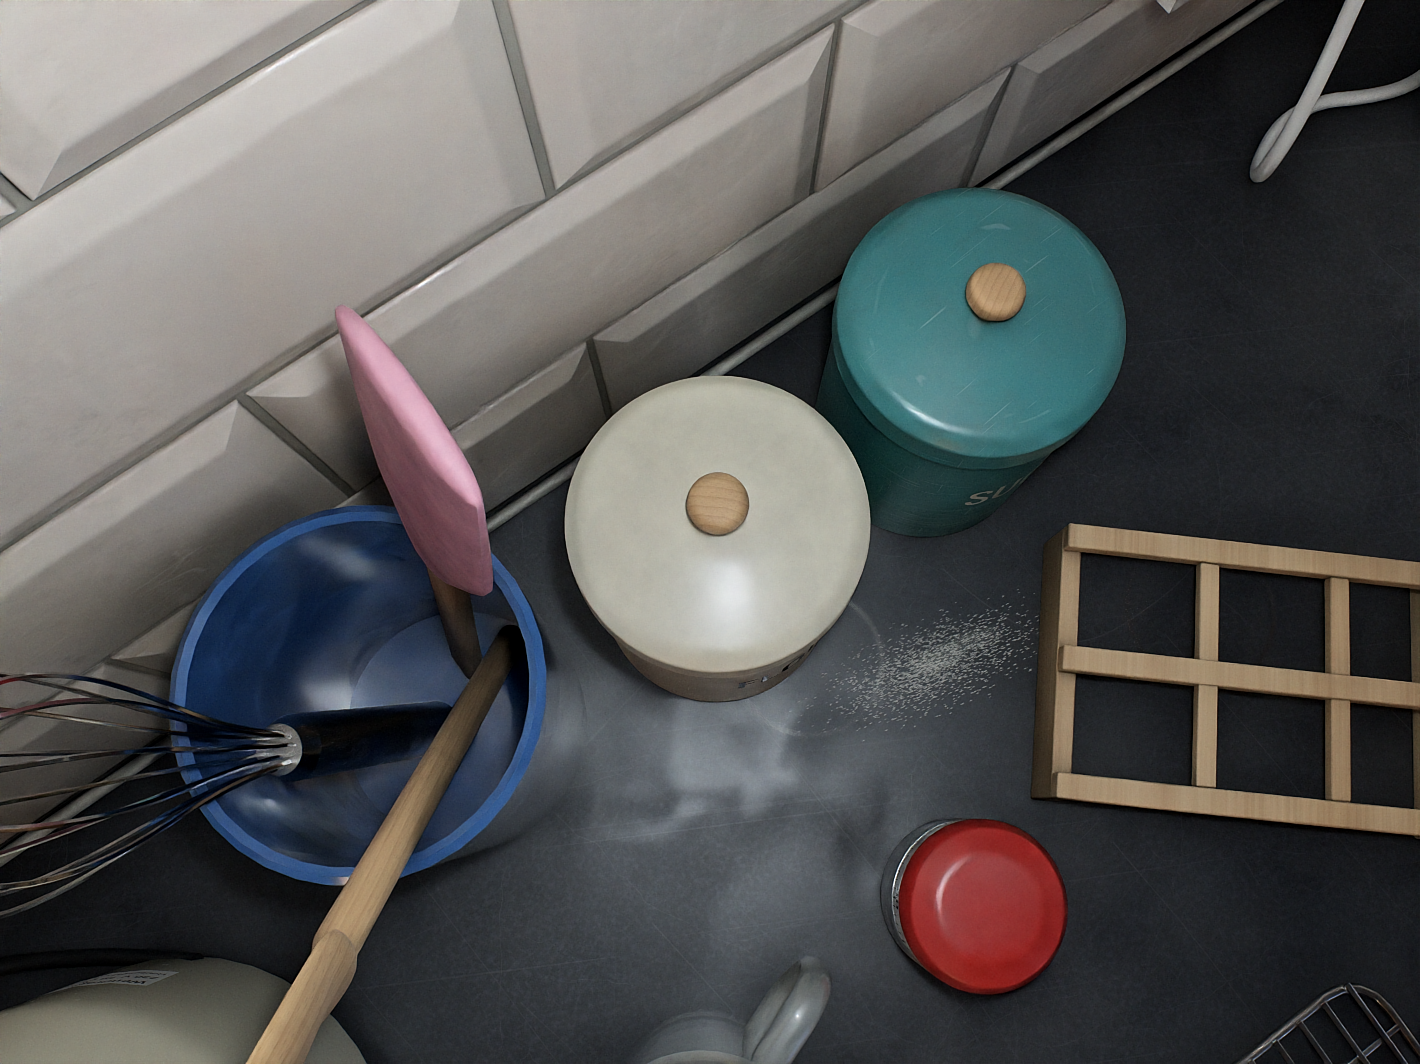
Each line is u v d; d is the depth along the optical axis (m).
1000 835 0.417
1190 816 0.477
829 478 0.374
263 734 0.334
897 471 0.426
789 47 0.331
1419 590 0.492
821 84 0.356
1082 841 0.474
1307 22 0.567
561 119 0.287
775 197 0.401
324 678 0.443
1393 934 0.466
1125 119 0.553
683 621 0.362
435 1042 0.454
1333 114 0.555
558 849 0.472
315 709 0.440
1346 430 0.517
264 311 0.273
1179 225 0.540
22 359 0.234
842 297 0.393
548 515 0.505
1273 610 0.497
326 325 0.295
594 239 0.345
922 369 0.382
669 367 0.480
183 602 0.378
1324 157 0.550
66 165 0.201
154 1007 0.369
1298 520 0.507
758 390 0.382
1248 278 0.534
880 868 0.471
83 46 0.181
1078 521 0.506
